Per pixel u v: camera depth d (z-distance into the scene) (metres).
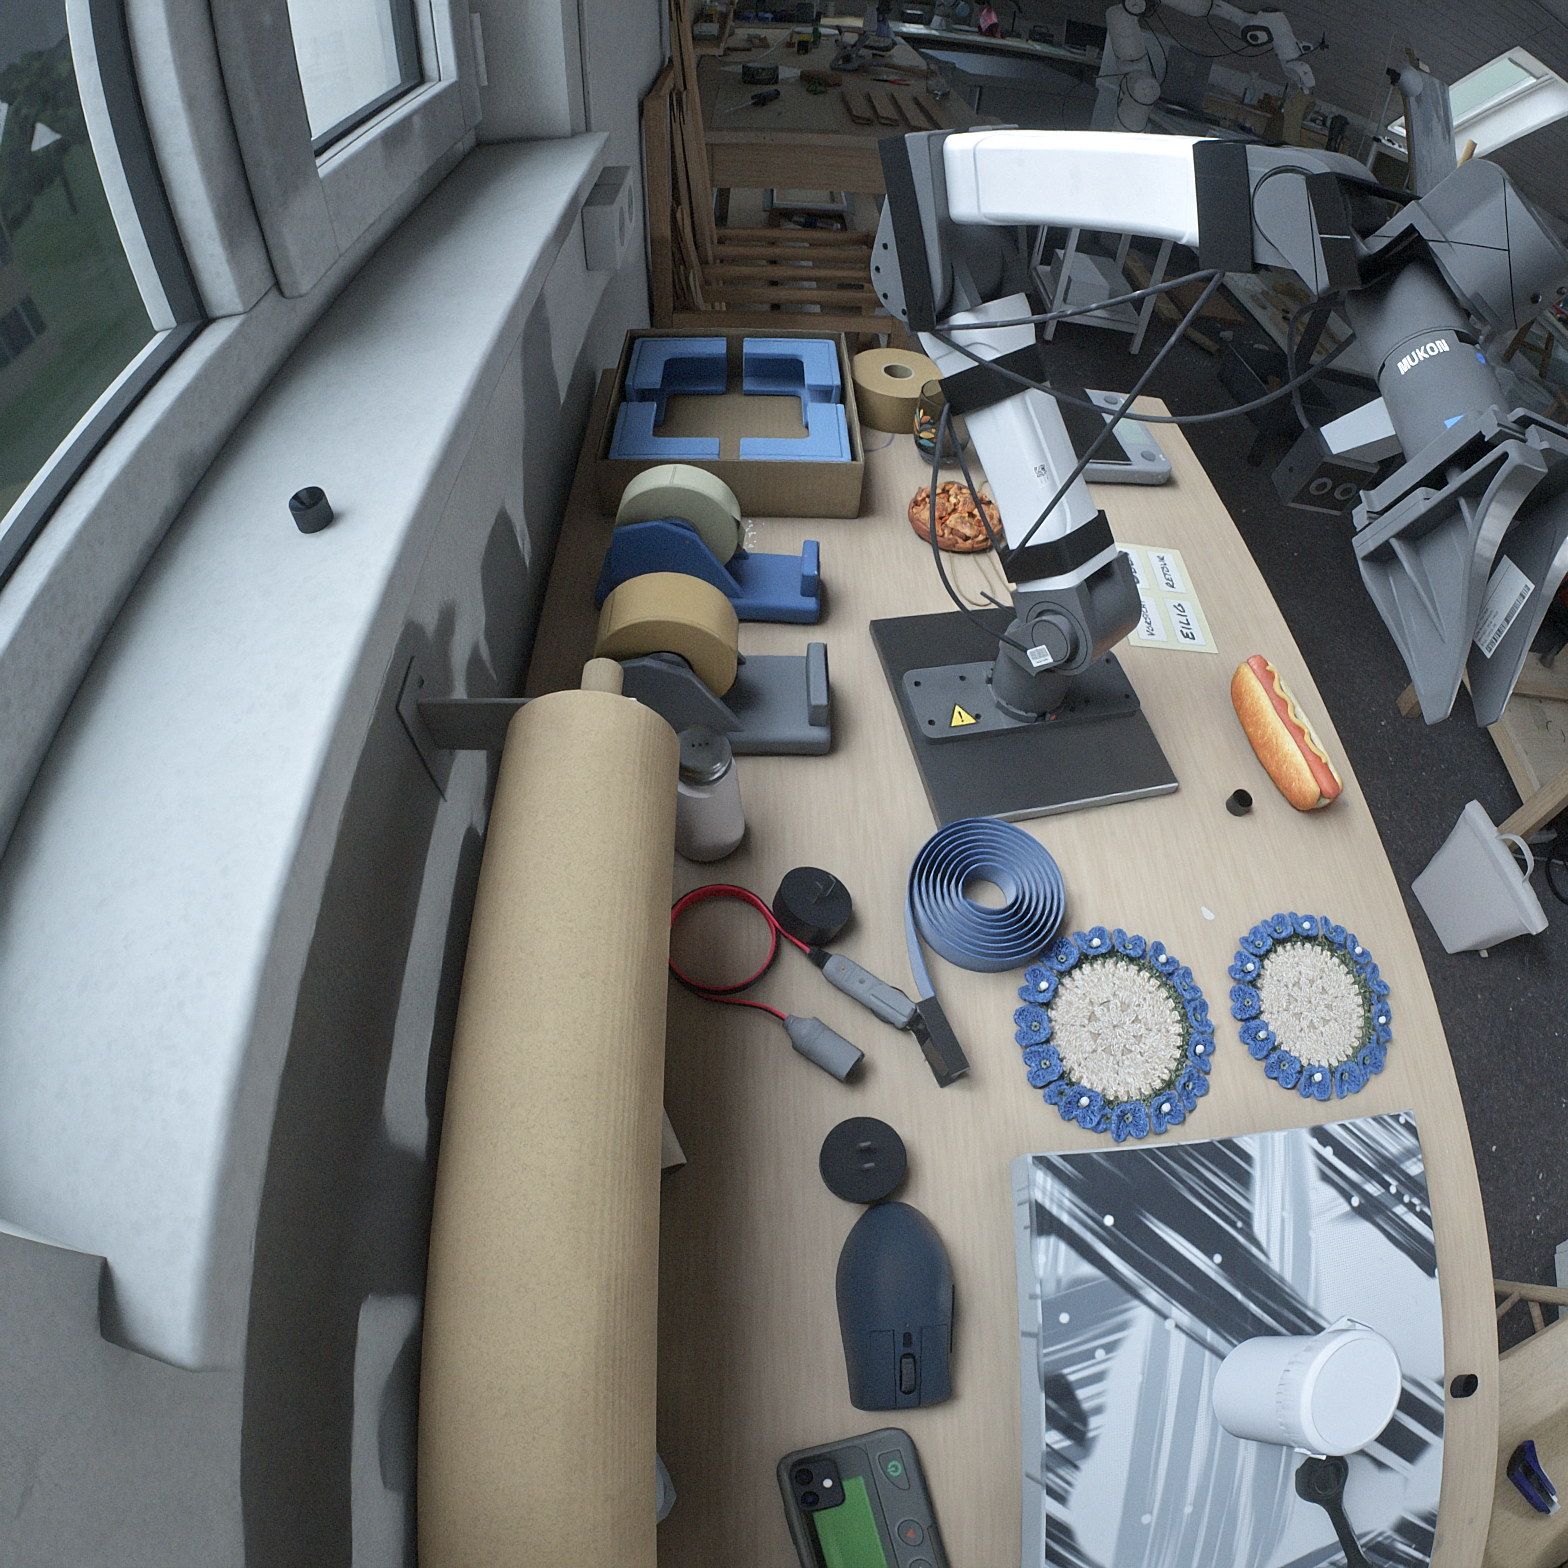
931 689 0.673
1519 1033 1.379
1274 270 2.604
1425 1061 0.518
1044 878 0.582
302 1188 0.313
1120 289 2.673
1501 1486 0.380
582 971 0.350
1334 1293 0.395
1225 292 3.379
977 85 2.855
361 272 0.539
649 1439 0.271
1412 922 1.540
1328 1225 0.421
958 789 0.631
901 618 0.731
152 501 0.344
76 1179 0.193
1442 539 0.275
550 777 0.403
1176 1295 0.404
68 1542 0.103
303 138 0.384
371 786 0.415
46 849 0.258
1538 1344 0.467
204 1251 0.189
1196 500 0.887
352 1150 0.367
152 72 0.265
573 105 0.735
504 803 0.408
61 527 0.293
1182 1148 0.455
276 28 0.315
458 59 0.590
